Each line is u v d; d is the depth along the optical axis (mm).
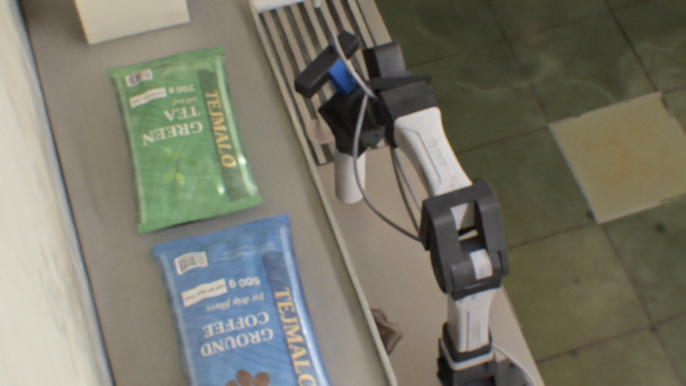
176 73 1305
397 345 2089
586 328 3044
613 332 3037
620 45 3494
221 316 1138
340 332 1194
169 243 1214
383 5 3597
